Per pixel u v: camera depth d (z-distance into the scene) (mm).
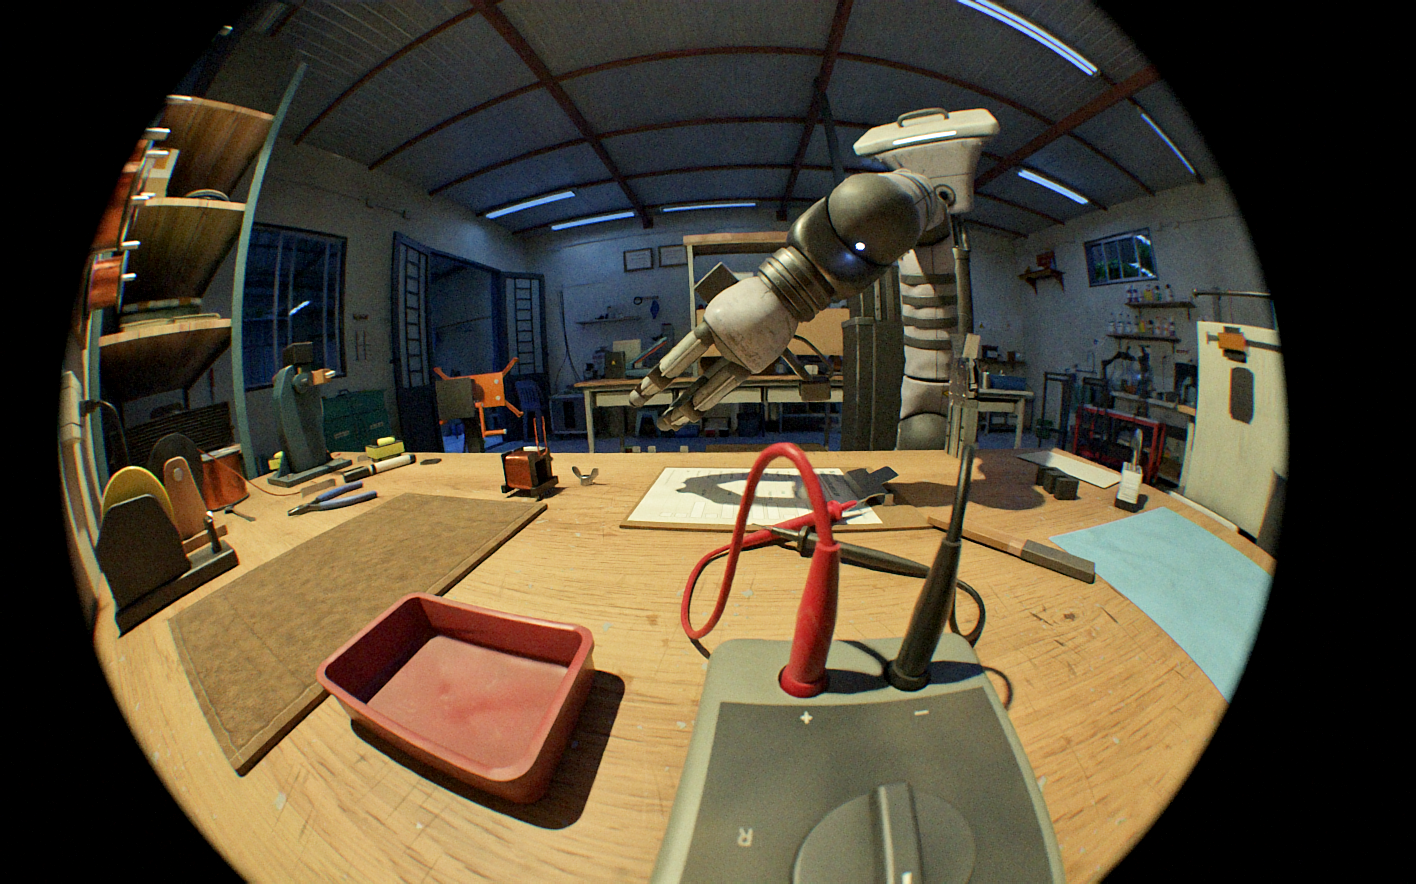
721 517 283
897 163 492
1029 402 3793
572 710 102
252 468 460
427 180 2451
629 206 4011
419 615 142
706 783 57
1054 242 2603
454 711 101
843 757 58
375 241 2198
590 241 4541
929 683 73
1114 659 61
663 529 272
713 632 159
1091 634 84
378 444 487
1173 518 114
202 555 124
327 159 1399
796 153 2626
